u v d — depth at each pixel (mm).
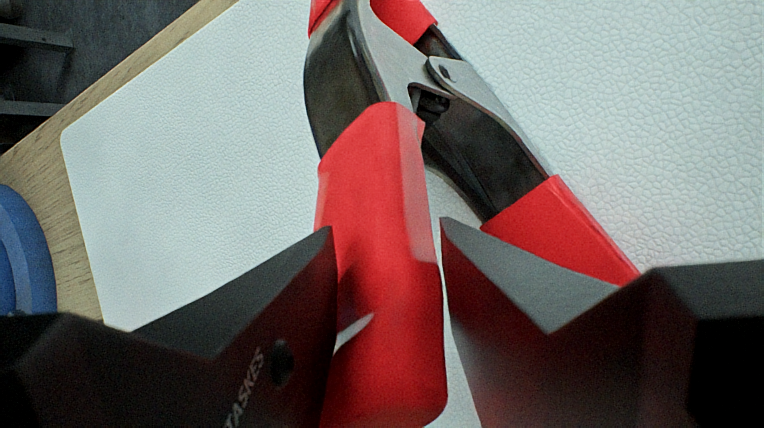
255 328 69
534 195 206
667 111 198
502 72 229
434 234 252
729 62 187
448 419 257
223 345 61
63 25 2015
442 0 240
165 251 356
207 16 321
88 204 398
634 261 208
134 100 359
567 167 218
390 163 132
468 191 214
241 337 65
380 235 114
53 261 436
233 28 307
